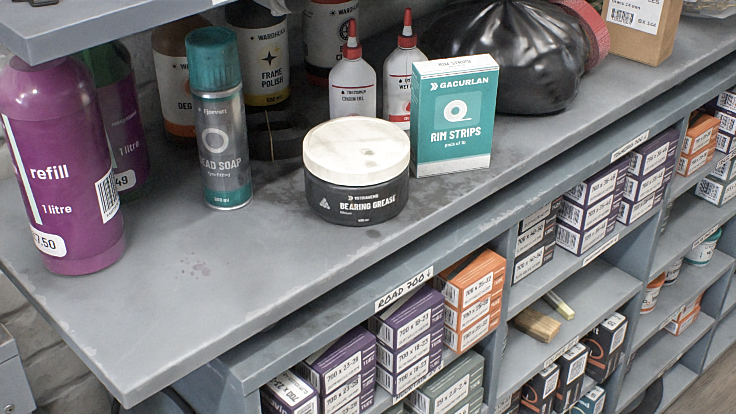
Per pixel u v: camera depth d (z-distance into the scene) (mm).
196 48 784
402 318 943
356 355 907
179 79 936
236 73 813
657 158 1216
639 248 1388
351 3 1048
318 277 805
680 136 1251
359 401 958
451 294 1002
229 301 777
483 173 947
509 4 1010
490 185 941
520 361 1265
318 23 1053
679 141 1256
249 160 882
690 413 1874
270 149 957
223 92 810
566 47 1008
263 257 828
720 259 1718
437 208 894
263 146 955
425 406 1092
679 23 1272
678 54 1188
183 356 723
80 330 747
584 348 1353
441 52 1028
